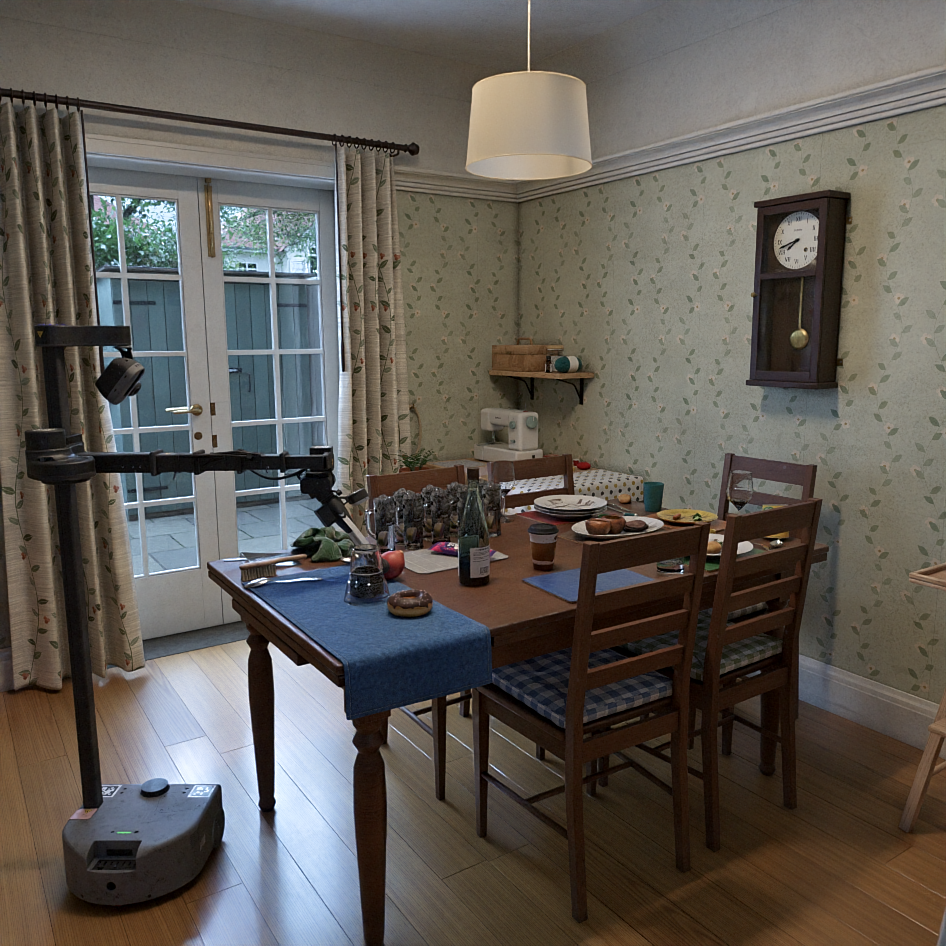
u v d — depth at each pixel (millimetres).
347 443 3752
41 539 3086
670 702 2086
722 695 2182
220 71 3382
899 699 2776
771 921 1932
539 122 2032
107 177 3404
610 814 2368
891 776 2562
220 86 3390
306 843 2240
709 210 3264
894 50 2600
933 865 2132
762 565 2153
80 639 2056
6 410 3053
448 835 2272
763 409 3140
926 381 2614
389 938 1885
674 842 2235
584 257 3903
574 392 4058
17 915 1967
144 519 3673
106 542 3293
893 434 2721
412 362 4064
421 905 1994
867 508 2823
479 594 1999
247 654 3578
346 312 3661
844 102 2695
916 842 2229
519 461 2981
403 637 1703
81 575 2053
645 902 1999
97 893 1963
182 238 3600
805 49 2854
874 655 2853
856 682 2907
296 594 1993
